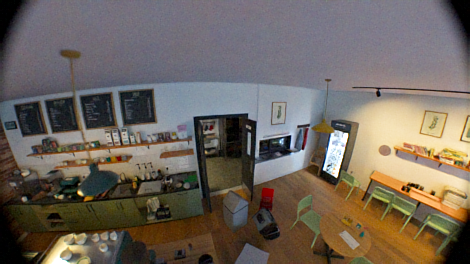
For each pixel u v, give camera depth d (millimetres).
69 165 1583
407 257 1020
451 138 1136
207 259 1034
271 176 3791
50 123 1435
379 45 414
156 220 2160
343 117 3415
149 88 2113
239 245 1887
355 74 1076
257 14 364
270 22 410
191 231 2125
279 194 3168
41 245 999
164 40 524
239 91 2790
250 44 640
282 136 3565
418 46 309
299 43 576
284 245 1828
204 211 2651
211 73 1541
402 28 255
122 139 1980
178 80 2009
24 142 1233
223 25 440
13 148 1124
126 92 1953
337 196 2815
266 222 1942
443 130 1252
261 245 1870
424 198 1355
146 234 1909
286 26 427
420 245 1074
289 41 567
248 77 1930
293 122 3615
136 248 660
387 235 1498
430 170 1448
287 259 1579
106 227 1723
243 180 3298
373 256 1264
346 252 1044
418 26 214
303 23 389
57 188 1503
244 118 2895
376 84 1436
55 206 1272
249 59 939
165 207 2396
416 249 1054
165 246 1125
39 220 1135
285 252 1700
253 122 2530
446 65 346
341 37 437
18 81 475
